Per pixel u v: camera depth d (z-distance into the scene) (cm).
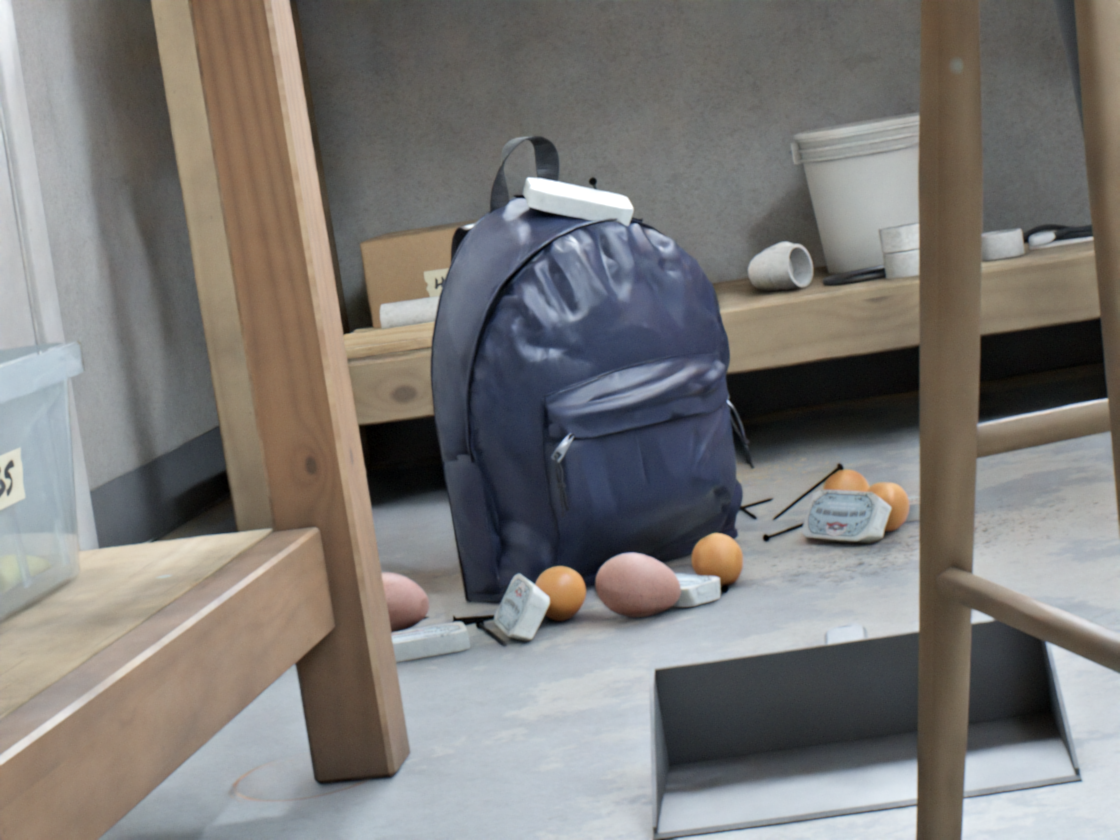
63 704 147.1
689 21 383.2
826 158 349.1
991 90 372.3
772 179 380.0
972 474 146.1
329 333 203.5
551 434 261.7
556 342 263.1
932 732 147.0
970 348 145.4
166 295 376.7
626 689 217.2
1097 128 121.4
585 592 251.1
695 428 267.4
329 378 201.8
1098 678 191.4
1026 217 370.8
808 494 300.4
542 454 263.0
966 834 159.2
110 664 157.3
